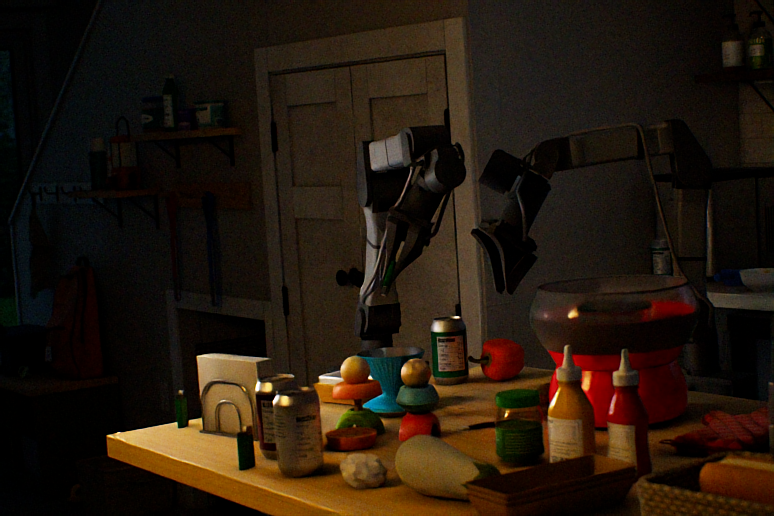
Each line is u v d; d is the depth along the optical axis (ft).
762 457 5.616
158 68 17.663
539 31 13.215
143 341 18.840
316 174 15.015
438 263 13.438
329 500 6.391
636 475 6.319
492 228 8.407
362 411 7.686
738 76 13.756
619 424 6.342
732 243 13.420
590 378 7.418
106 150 19.133
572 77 13.468
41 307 21.623
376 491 6.499
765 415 7.089
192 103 17.046
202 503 18.270
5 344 20.004
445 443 6.325
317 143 14.936
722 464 5.325
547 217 13.371
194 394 18.137
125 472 17.778
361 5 14.047
